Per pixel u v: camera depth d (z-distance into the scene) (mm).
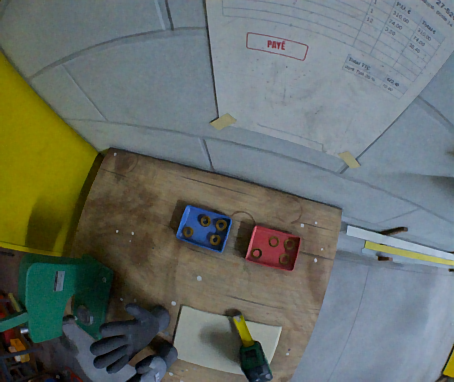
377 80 116
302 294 372
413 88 98
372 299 1047
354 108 160
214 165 429
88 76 204
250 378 242
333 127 201
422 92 95
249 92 195
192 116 272
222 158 383
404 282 1052
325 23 91
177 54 162
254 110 222
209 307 369
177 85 211
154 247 412
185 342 337
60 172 438
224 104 226
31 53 118
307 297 369
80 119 364
